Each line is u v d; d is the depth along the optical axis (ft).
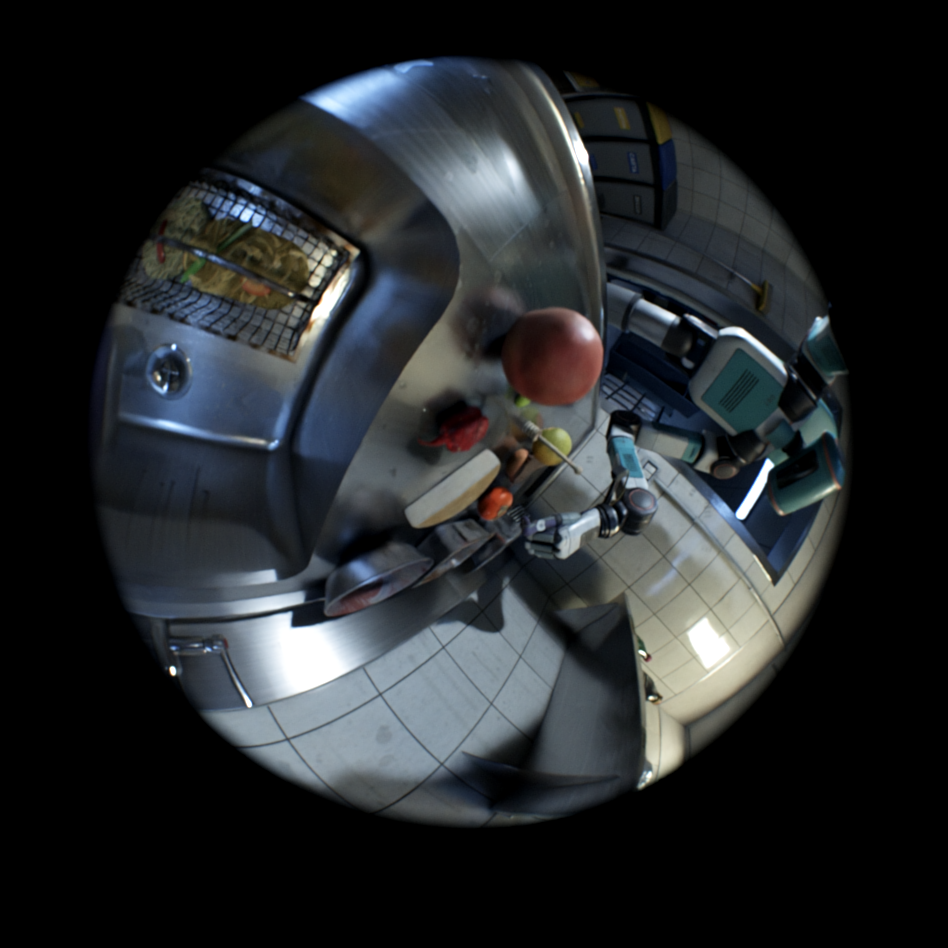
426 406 0.529
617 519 0.935
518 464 1.086
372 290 0.691
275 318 0.644
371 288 0.707
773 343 1.044
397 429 0.516
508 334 0.455
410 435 0.561
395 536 0.934
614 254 2.799
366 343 0.572
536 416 1.036
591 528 0.943
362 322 0.647
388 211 0.282
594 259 0.455
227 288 0.378
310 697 0.417
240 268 0.266
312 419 0.773
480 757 0.386
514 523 1.834
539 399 0.475
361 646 0.842
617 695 0.626
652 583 1.836
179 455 0.447
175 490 0.362
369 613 1.077
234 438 0.783
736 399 0.789
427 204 0.218
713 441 1.136
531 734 0.652
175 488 0.365
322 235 0.437
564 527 0.943
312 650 0.636
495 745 0.532
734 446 0.907
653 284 2.631
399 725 0.515
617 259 2.863
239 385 0.686
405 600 1.345
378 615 1.105
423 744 0.441
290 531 0.729
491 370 0.592
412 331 0.434
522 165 0.197
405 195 0.212
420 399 0.501
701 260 1.644
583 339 0.369
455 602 1.604
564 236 0.380
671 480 2.000
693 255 1.726
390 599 1.275
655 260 2.205
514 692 1.026
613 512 0.960
